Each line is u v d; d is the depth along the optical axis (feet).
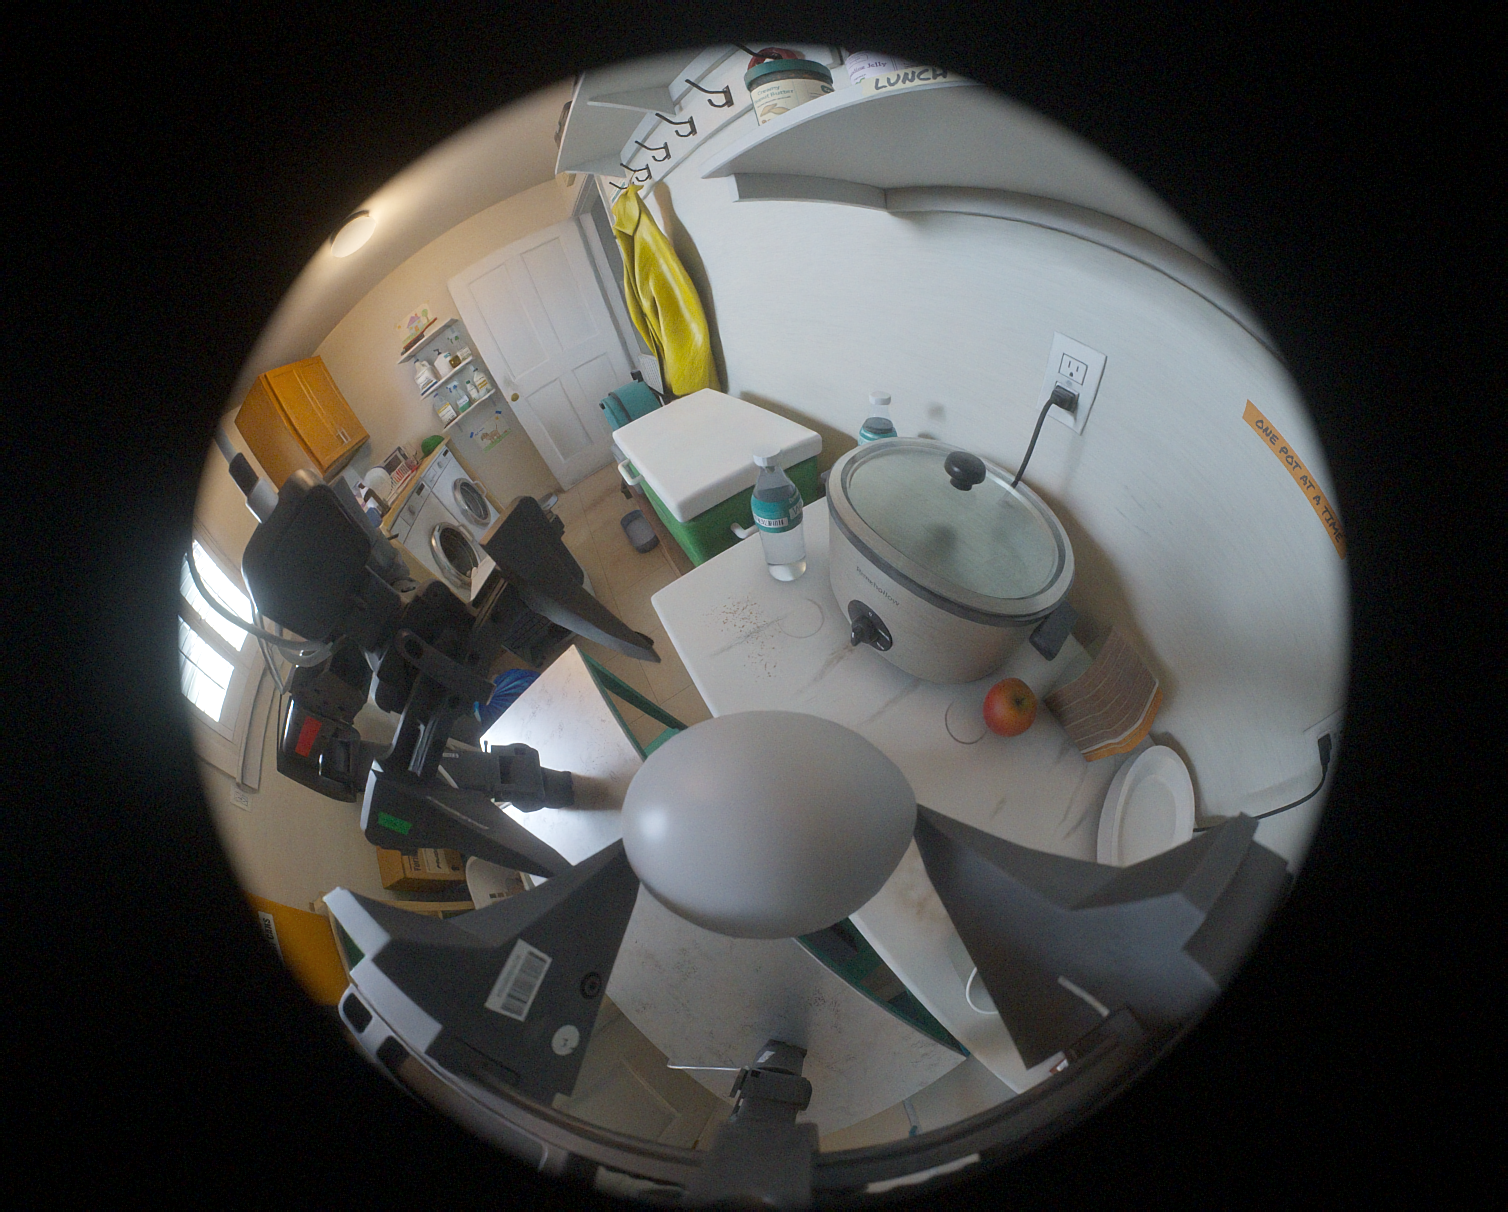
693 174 0.817
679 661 4.332
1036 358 0.727
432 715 0.277
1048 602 0.725
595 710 1.560
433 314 2.268
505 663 4.890
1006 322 0.714
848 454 1.160
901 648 1.137
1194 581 0.532
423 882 1.777
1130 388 0.452
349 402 1.947
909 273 0.854
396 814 0.164
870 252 0.881
